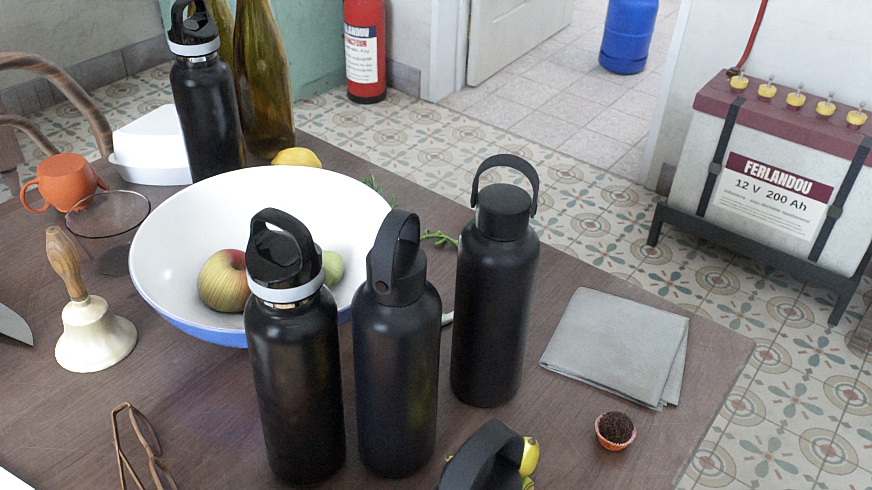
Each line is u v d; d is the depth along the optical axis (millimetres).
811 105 1853
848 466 1609
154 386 755
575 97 2918
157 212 832
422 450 665
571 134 2690
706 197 2012
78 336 757
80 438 703
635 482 686
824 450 1639
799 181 1836
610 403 758
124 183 1035
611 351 806
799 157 1807
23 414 723
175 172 1014
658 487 683
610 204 2352
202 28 843
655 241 2171
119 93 2813
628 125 2756
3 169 2162
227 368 777
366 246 870
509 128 2711
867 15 1805
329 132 2641
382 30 2672
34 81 2626
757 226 1966
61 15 2620
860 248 1826
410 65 2818
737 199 1963
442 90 2843
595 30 3454
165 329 818
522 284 646
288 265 523
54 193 930
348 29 2650
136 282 736
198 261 855
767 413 1714
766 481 1571
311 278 530
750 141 1863
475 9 2756
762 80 1956
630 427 705
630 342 818
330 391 604
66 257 707
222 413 732
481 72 2941
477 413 742
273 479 676
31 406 731
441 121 2732
